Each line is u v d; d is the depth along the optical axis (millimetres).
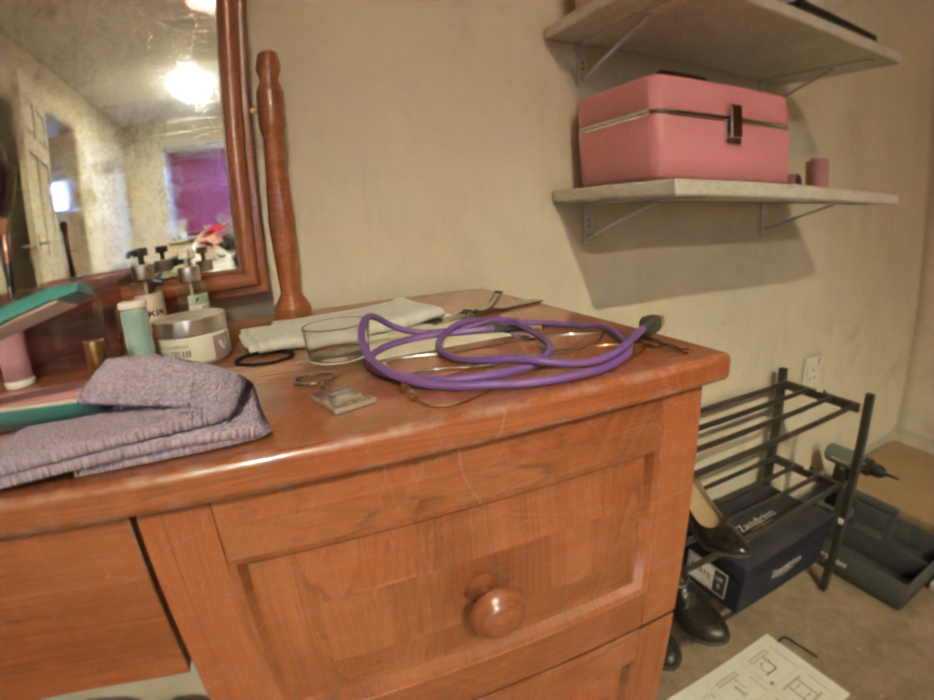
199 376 273
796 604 981
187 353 400
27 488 203
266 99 533
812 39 632
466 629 331
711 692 808
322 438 252
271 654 280
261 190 623
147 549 234
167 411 257
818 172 799
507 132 732
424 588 305
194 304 478
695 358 341
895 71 1106
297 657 288
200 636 254
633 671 420
